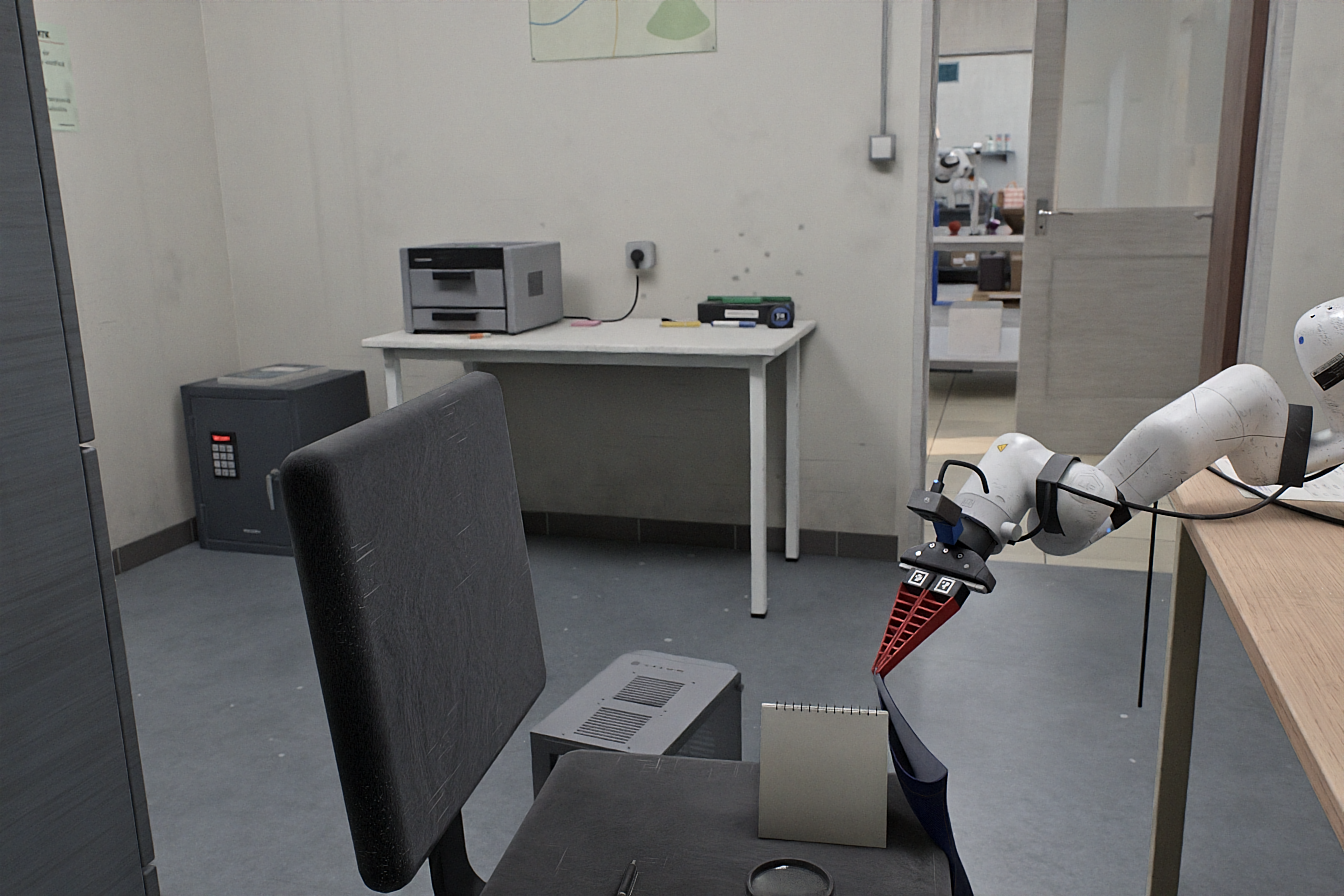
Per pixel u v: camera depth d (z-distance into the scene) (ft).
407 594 3.159
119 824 2.534
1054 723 7.843
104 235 11.089
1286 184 9.576
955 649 9.133
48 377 2.292
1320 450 4.165
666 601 10.352
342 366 12.734
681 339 9.808
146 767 7.518
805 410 11.260
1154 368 15.037
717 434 11.592
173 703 8.472
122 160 11.269
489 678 3.695
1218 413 4.164
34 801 2.305
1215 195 12.592
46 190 2.276
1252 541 3.989
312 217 12.420
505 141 11.558
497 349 9.904
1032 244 14.992
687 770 4.202
